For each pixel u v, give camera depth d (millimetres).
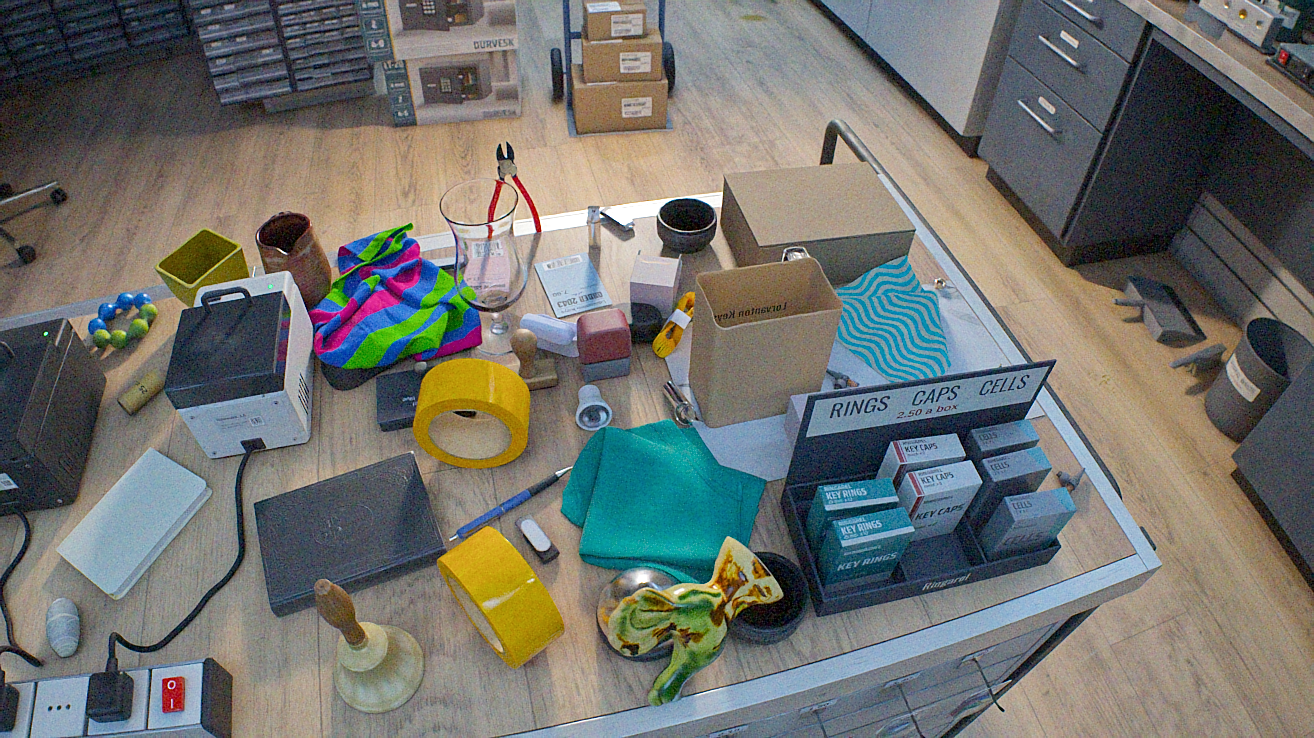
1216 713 1339
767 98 2962
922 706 995
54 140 2839
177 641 634
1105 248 2290
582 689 628
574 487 761
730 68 3135
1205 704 1355
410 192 2499
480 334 882
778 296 810
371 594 681
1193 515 1677
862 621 673
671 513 735
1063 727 1348
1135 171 2044
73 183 2597
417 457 788
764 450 801
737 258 1001
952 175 2635
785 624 642
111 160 2699
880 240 938
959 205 2510
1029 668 981
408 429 812
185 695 560
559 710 615
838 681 637
